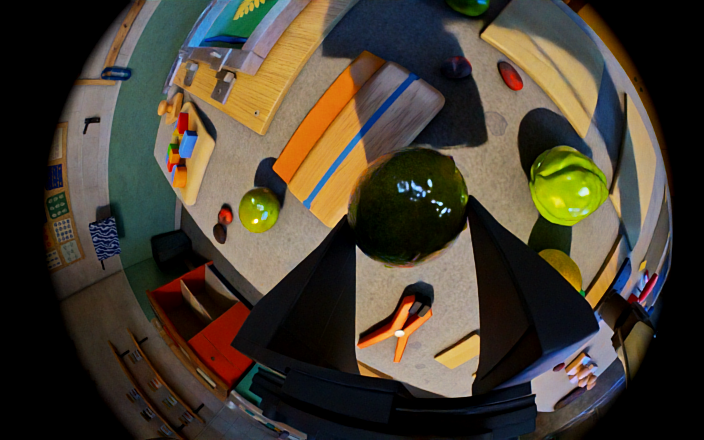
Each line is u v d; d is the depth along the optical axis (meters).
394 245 0.073
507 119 0.158
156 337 0.887
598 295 0.136
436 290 0.228
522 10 0.081
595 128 0.105
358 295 0.258
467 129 0.176
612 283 0.117
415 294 0.229
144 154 0.917
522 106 0.147
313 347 0.064
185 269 1.760
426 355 0.257
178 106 0.267
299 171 0.210
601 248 0.136
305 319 0.063
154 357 0.719
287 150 0.215
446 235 0.069
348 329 0.090
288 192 0.248
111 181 0.643
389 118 0.172
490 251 0.058
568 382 0.181
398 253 0.075
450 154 0.188
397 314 0.230
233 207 0.283
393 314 0.252
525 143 0.158
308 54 0.188
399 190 0.066
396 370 0.282
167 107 0.247
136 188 0.971
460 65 0.147
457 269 0.215
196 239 1.729
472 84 0.159
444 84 0.169
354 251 0.107
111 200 0.697
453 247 0.211
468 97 0.166
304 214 0.249
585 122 0.106
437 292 0.228
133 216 1.031
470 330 0.228
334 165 0.197
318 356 0.066
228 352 1.056
